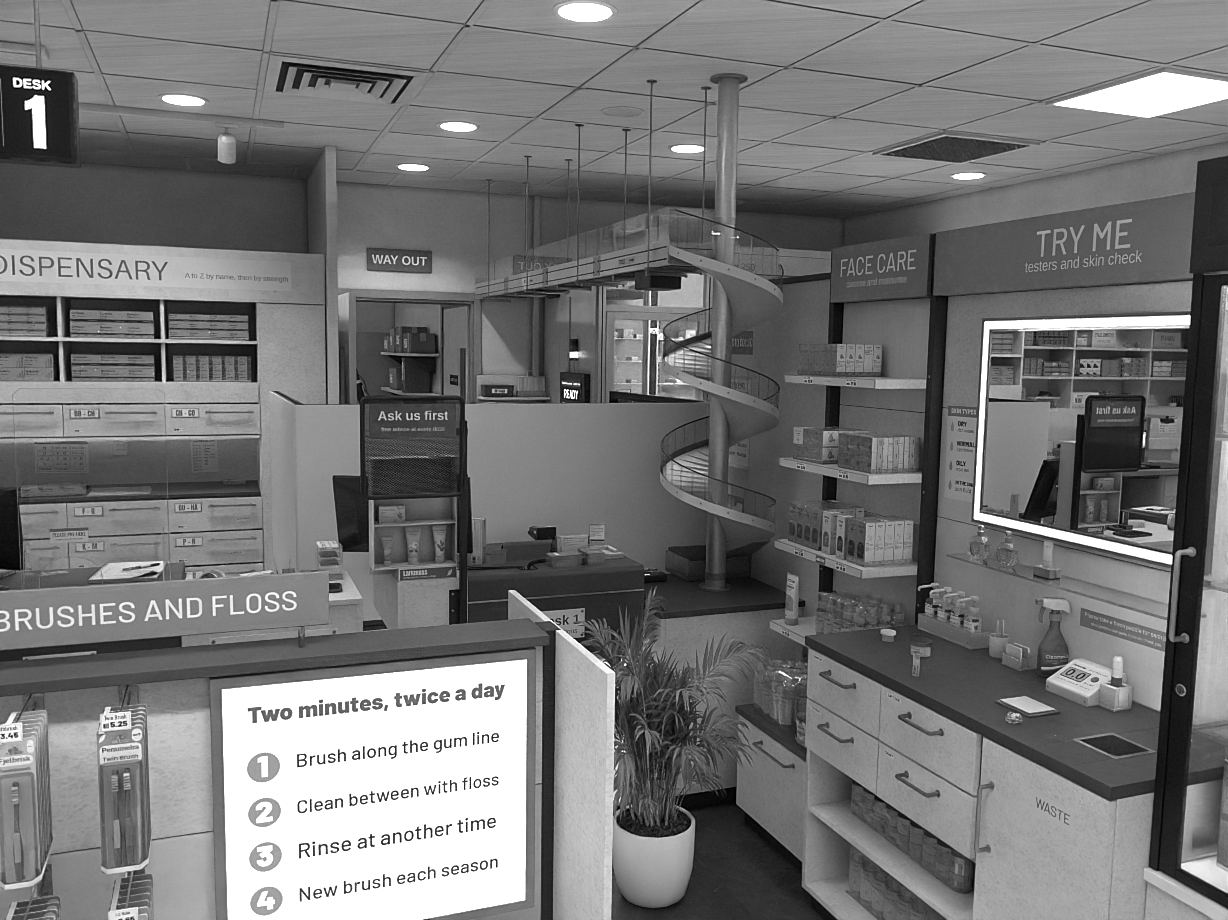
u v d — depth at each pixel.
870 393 3.696
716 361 4.166
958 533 3.272
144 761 1.641
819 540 3.621
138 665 1.770
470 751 1.984
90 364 5.390
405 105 4.620
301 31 3.565
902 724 2.777
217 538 5.668
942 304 3.289
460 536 3.549
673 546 4.621
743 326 4.236
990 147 5.271
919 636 3.240
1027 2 3.155
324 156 5.641
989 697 2.670
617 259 4.584
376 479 3.410
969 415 3.210
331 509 4.080
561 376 6.909
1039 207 6.272
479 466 4.298
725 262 4.117
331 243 5.641
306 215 6.736
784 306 4.300
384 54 3.829
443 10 3.319
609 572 3.811
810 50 3.691
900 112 4.609
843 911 3.146
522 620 2.105
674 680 3.408
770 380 4.424
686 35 3.540
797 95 4.335
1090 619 2.781
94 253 5.308
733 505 4.866
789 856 3.645
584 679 1.882
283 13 3.376
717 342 4.157
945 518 3.335
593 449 4.490
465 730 1.975
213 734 1.806
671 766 3.326
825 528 3.576
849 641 3.171
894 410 3.567
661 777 3.312
